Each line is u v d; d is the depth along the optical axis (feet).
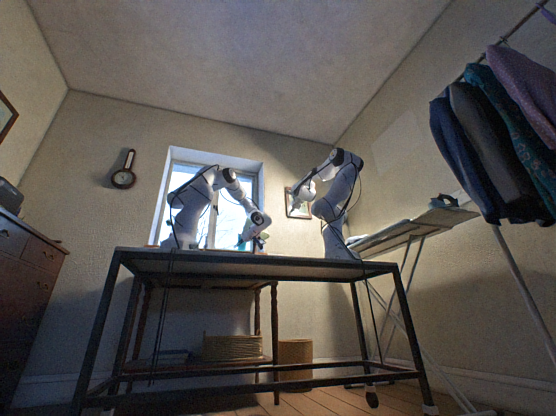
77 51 6.357
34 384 4.387
